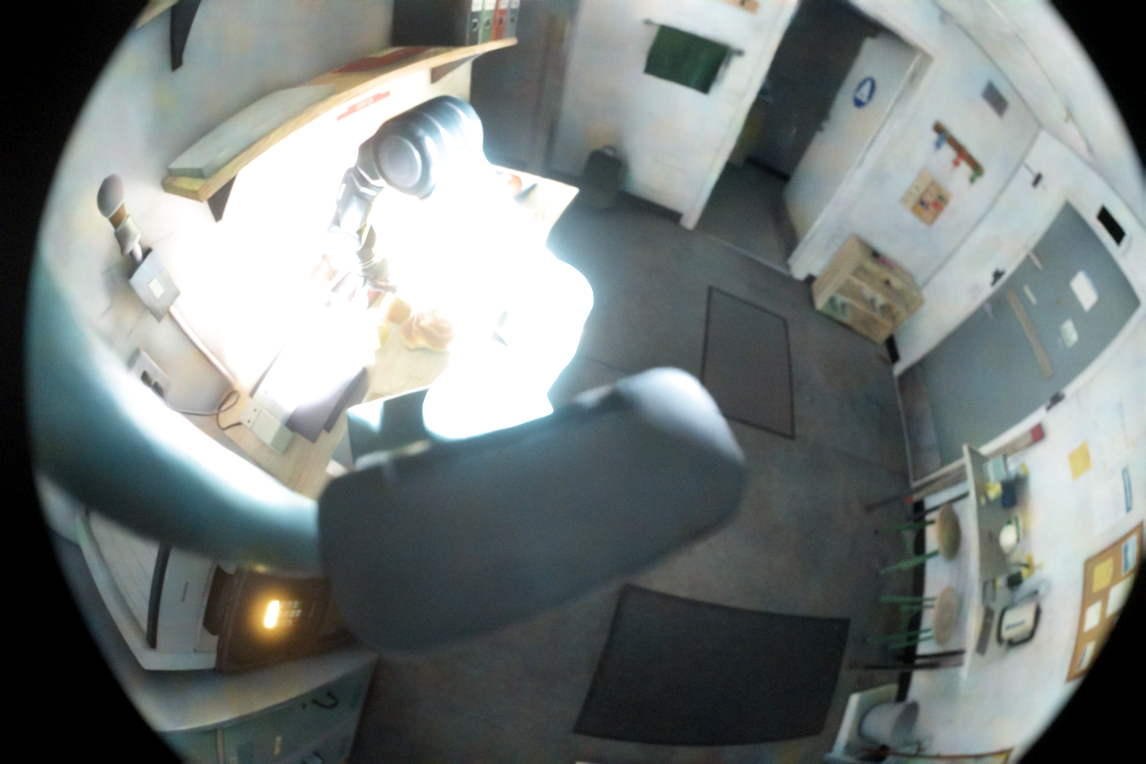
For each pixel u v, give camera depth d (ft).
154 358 1.007
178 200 0.892
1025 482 2.708
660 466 0.527
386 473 0.431
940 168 4.544
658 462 0.529
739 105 5.581
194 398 1.442
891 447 6.063
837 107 6.534
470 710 2.655
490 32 2.135
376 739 2.009
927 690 2.411
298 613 1.541
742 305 7.128
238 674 0.781
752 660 3.515
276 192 1.737
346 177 1.049
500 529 0.430
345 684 1.841
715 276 7.460
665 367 5.846
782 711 3.035
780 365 6.462
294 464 1.730
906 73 3.685
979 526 2.553
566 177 8.035
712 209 9.139
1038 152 2.311
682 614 3.809
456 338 2.386
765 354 6.516
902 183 5.308
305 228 2.215
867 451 5.853
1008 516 2.757
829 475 5.379
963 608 2.870
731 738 2.786
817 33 7.127
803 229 7.911
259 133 0.926
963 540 3.670
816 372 6.639
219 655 0.656
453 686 2.791
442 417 1.220
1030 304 3.263
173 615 0.431
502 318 1.305
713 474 0.536
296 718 0.970
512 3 2.090
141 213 0.623
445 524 0.416
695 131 6.333
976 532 2.515
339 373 2.013
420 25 1.815
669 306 6.626
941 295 6.111
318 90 1.143
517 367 1.390
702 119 6.075
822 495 5.139
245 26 0.615
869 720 2.569
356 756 1.709
